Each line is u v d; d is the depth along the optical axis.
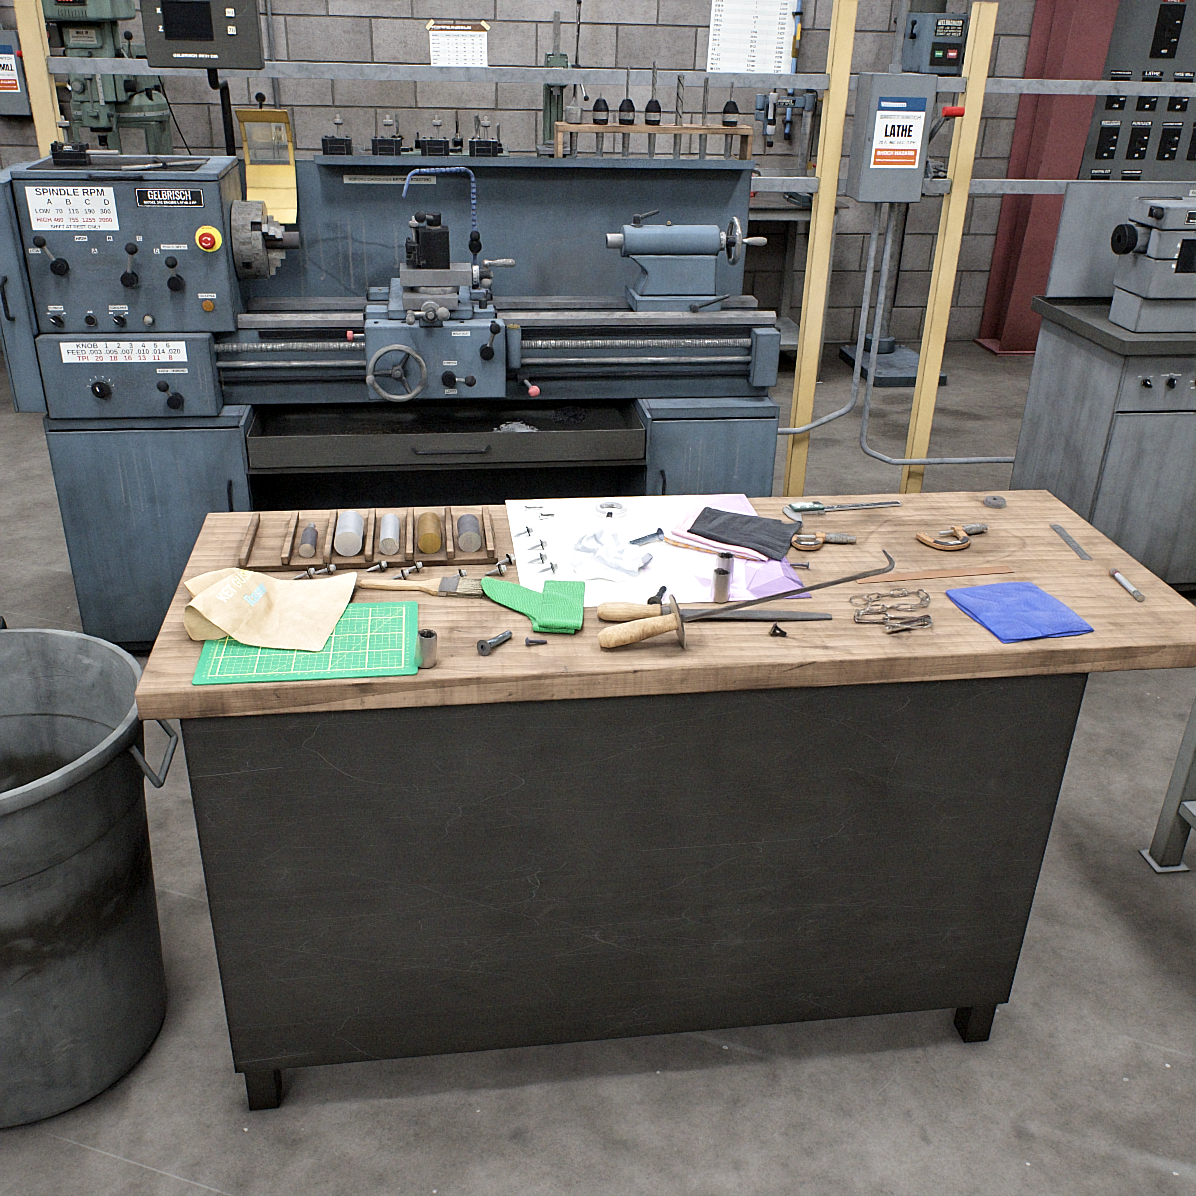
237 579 1.734
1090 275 3.880
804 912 1.965
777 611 1.803
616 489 3.790
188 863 2.582
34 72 3.269
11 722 2.142
